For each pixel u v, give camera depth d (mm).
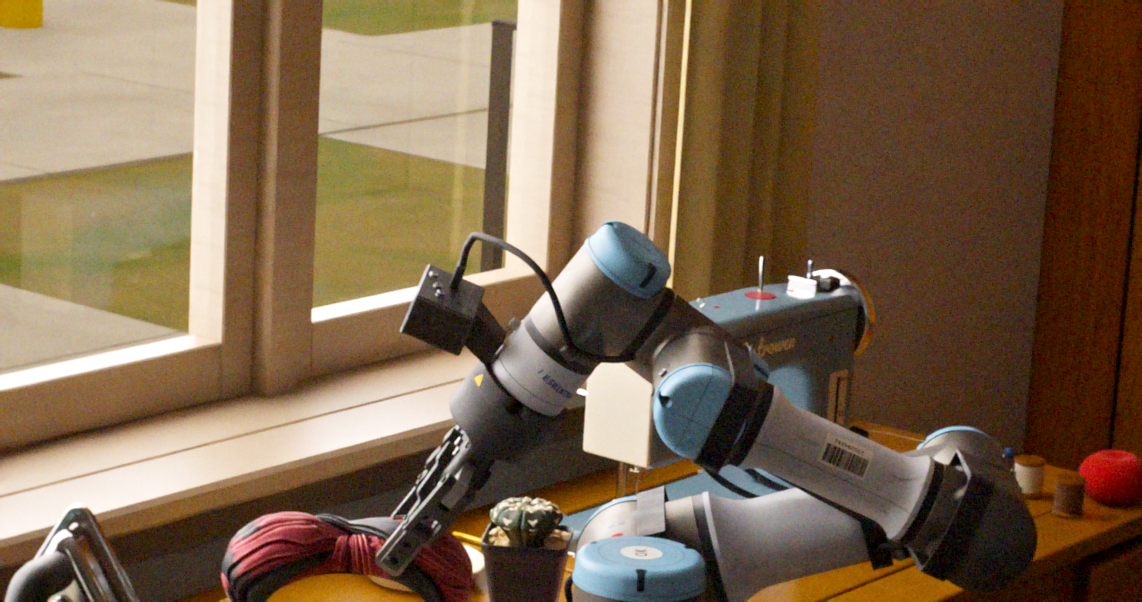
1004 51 3590
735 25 3079
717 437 2039
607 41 3077
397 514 2283
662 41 3040
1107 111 3667
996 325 3698
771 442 2060
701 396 2033
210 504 2514
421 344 2982
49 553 1878
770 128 3139
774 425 2058
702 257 3084
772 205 3158
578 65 3097
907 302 3521
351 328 2895
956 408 3658
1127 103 3649
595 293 2141
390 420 2735
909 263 3508
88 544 1906
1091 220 3703
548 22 3069
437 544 2235
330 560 2237
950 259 3581
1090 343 3729
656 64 3046
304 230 2815
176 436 2646
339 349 2887
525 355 2168
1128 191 3666
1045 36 3661
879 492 2069
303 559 2231
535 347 2163
